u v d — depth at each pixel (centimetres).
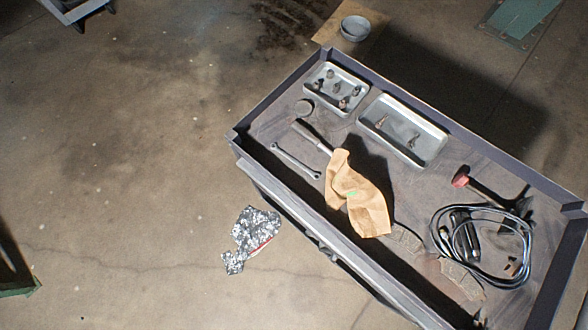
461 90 169.0
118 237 130.9
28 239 130.3
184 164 147.1
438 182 58.4
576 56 181.3
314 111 65.9
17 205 137.2
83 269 124.9
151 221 134.2
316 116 65.3
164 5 200.5
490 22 188.9
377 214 51.5
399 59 179.6
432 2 203.4
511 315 48.0
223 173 145.0
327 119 64.8
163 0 202.8
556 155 150.5
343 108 64.5
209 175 144.5
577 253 48.4
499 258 52.0
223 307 118.7
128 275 123.9
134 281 122.8
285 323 116.3
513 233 49.7
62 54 179.8
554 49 183.8
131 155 149.2
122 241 130.1
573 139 154.8
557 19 196.1
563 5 202.4
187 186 141.9
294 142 62.3
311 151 61.3
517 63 178.5
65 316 117.0
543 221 55.0
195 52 181.2
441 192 57.4
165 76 172.5
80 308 118.3
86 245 129.3
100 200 138.5
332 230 52.3
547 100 166.1
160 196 139.5
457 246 52.8
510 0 172.1
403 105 62.7
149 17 195.1
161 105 163.2
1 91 166.8
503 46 184.8
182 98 165.4
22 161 147.3
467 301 48.9
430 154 60.4
